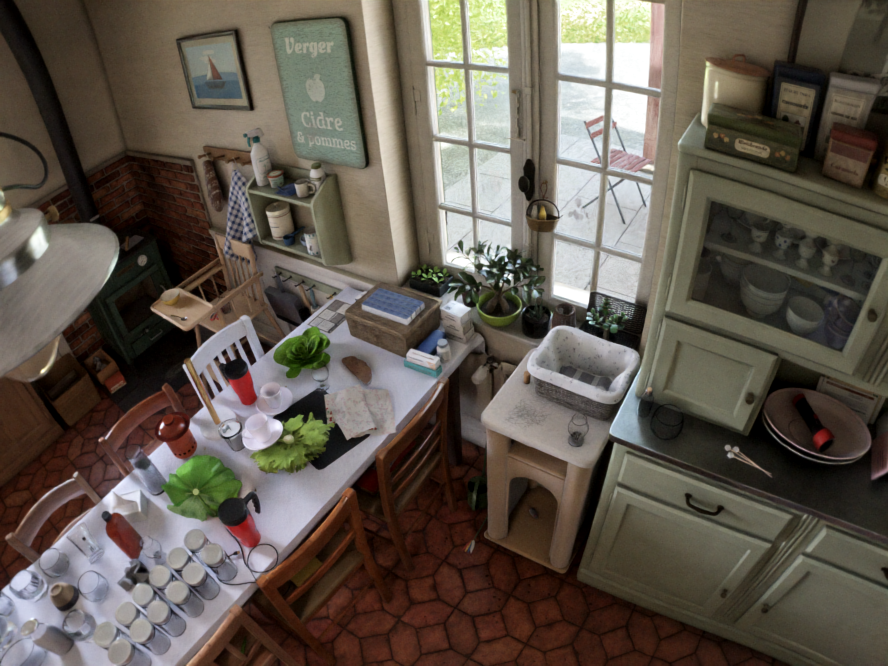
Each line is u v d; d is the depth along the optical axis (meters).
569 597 2.072
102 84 2.860
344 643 1.972
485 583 2.164
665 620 1.921
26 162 2.609
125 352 3.165
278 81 2.083
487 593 2.126
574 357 1.931
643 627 1.914
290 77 2.001
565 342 1.928
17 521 2.396
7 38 2.155
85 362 3.308
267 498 1.671
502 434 1.790
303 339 2.149
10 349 0.392
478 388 2.490
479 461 2.674
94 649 1.227
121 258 2.952
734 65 1.035
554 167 1.824
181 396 3.148
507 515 2.180
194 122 2.585
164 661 1.215
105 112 2.960
